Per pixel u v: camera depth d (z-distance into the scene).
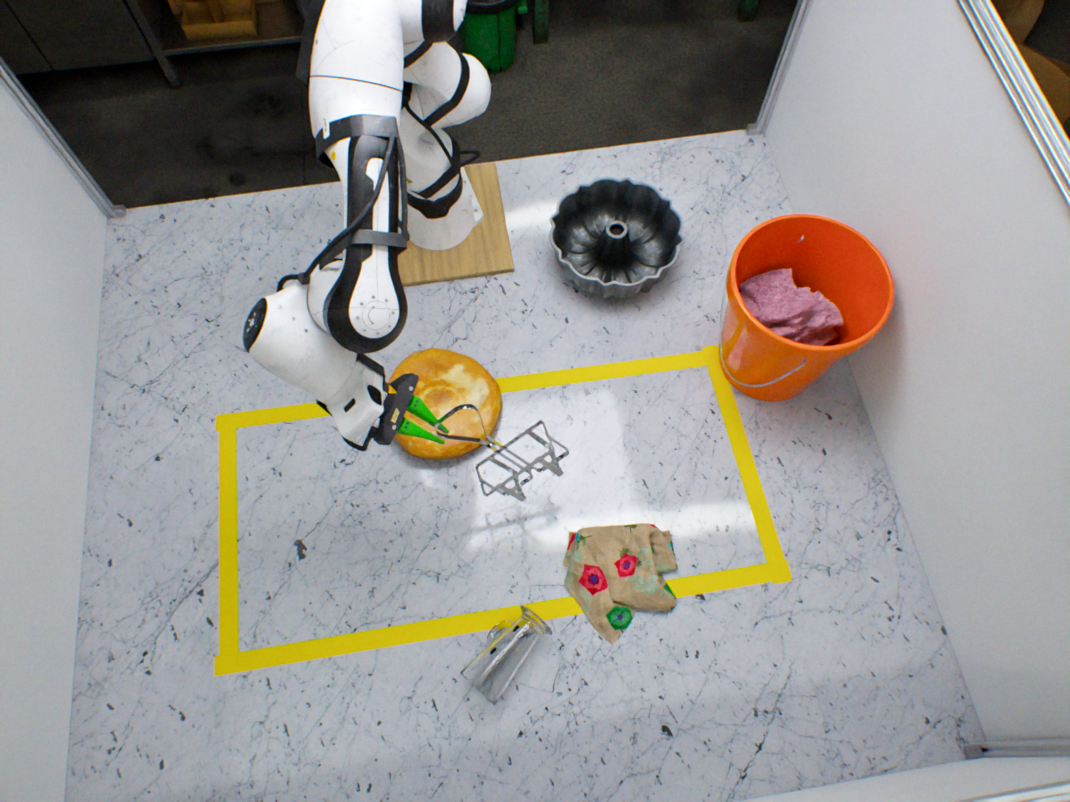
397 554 1.371
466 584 1.350
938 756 1.237
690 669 1.292
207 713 1.267
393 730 1.256
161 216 1.669
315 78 0.929
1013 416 1.068
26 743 1.144
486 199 1.668
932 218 1.183
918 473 1.328
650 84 2.809
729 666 1.294
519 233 1.648
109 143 2.708
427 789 1.221
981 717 1.249
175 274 1.609
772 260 1.413
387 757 1.240
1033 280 0.992
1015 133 0.986
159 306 1.578
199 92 2.802
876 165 1.316
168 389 1.503
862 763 1.234
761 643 1.308
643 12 2.957
